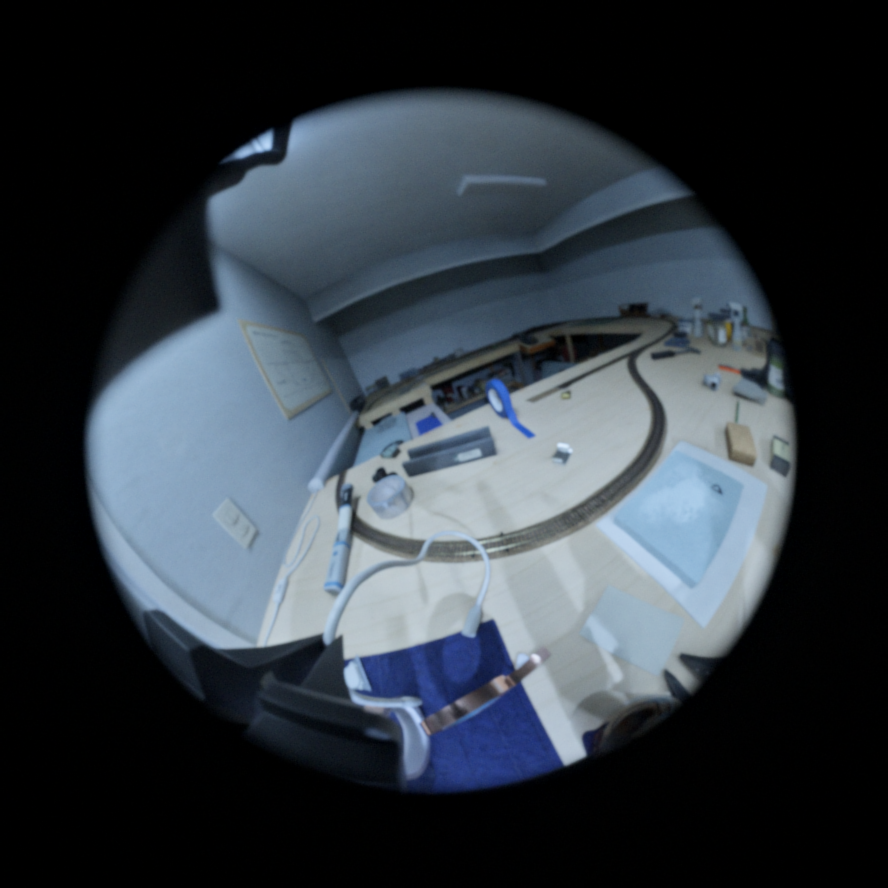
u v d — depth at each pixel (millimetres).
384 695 146
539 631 175
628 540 209
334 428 1253
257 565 350
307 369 1139
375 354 2571
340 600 82
